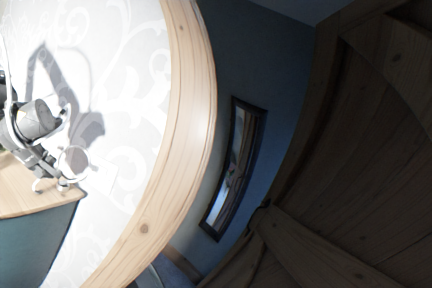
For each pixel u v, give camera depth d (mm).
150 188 212
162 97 193
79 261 414
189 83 119
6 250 402
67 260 475
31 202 361
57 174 273
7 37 929
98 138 367
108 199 336
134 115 262
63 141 511
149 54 195
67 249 482
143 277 497
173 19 93
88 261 376
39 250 461
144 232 213
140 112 247
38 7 535
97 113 363
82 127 421
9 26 877
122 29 235
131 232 240
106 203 341
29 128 243
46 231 428
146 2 138
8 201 362
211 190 414
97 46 321
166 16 103
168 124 175
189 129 136
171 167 174
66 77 462
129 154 281
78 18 353
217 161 377
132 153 274
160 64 178
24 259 455
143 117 241
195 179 124
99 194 366
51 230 435
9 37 895
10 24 857
